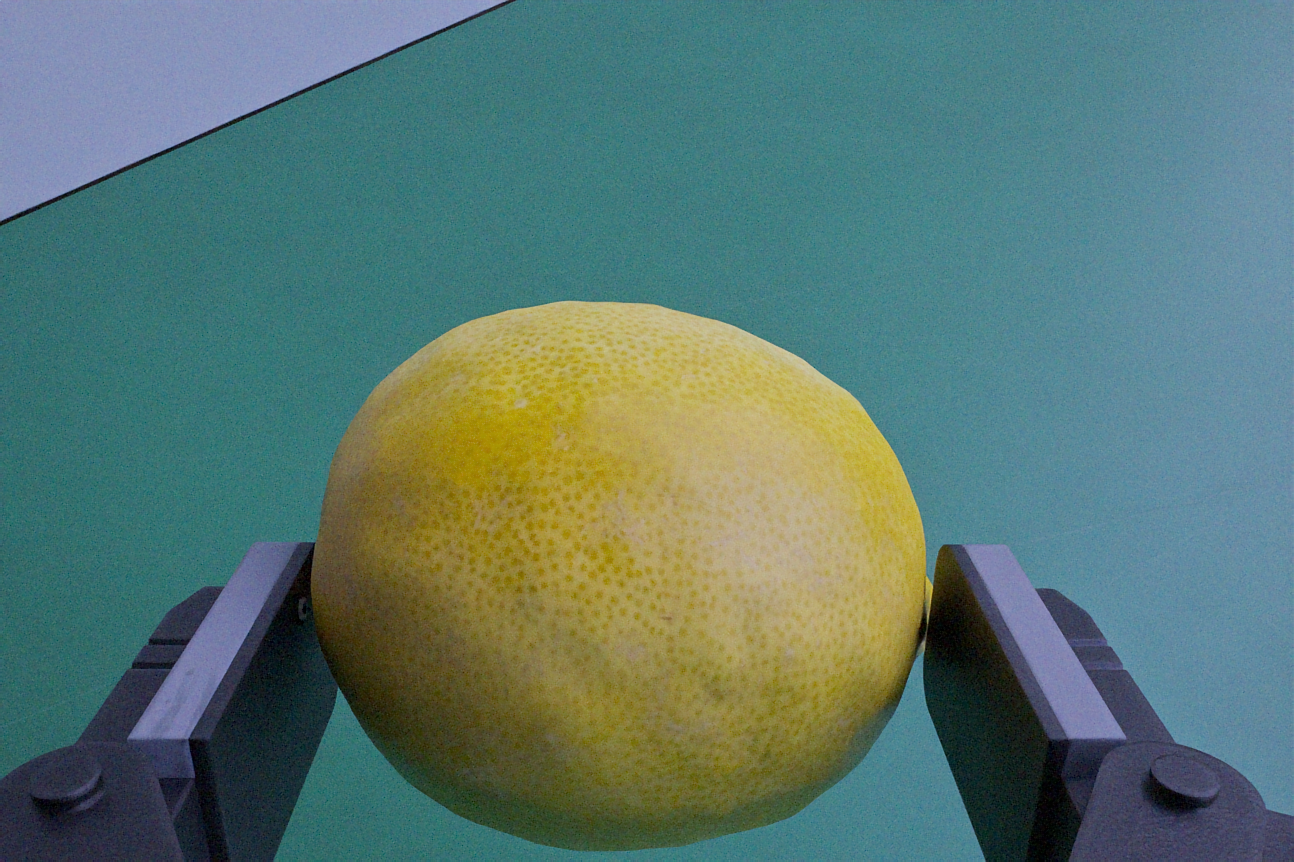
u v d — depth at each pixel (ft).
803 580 0.346
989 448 0.948
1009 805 0.344
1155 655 0.818
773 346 0.412
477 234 1.154
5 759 0.799
